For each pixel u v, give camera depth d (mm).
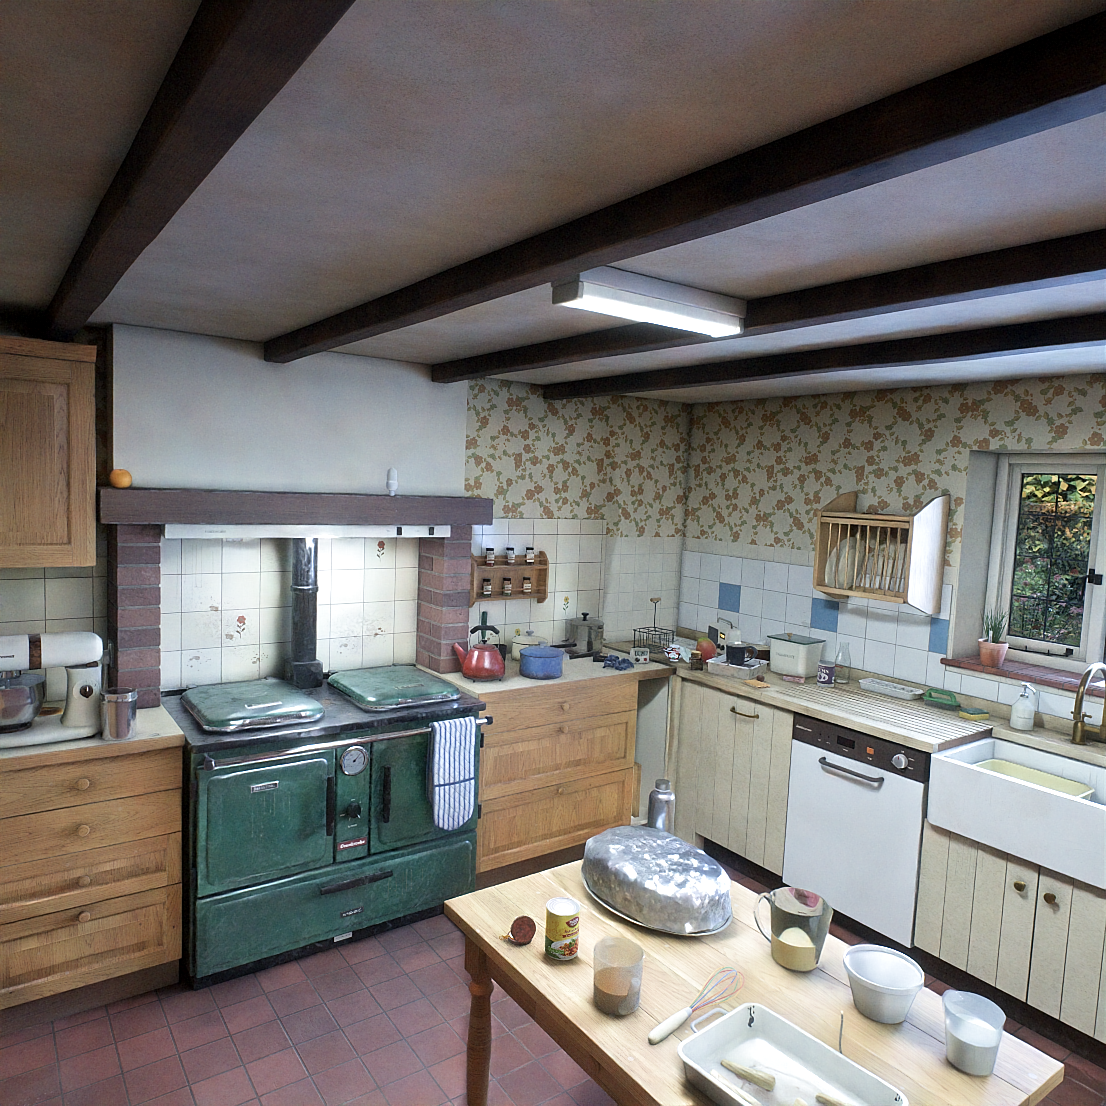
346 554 3557
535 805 3575
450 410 3608
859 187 1104
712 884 1878
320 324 2617
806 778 3378
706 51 912
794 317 1977
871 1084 1353
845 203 1368
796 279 1868
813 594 4028
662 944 1816
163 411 2932
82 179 1409
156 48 956
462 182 1346
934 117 947
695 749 3912
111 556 2926
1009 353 2296
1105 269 1442
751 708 3623
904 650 3638
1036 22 830
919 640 3580
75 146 1263
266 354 3090
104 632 3032
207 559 3221
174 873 2704
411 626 3776
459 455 3656
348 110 1098
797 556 4110
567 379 3837
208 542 3217
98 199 1512
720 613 4532
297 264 1923
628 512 4503
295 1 721
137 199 1287
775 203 1179
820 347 2720
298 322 2668
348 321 2425
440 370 3470
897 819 3046
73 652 2550
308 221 1590
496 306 2294
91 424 2682
